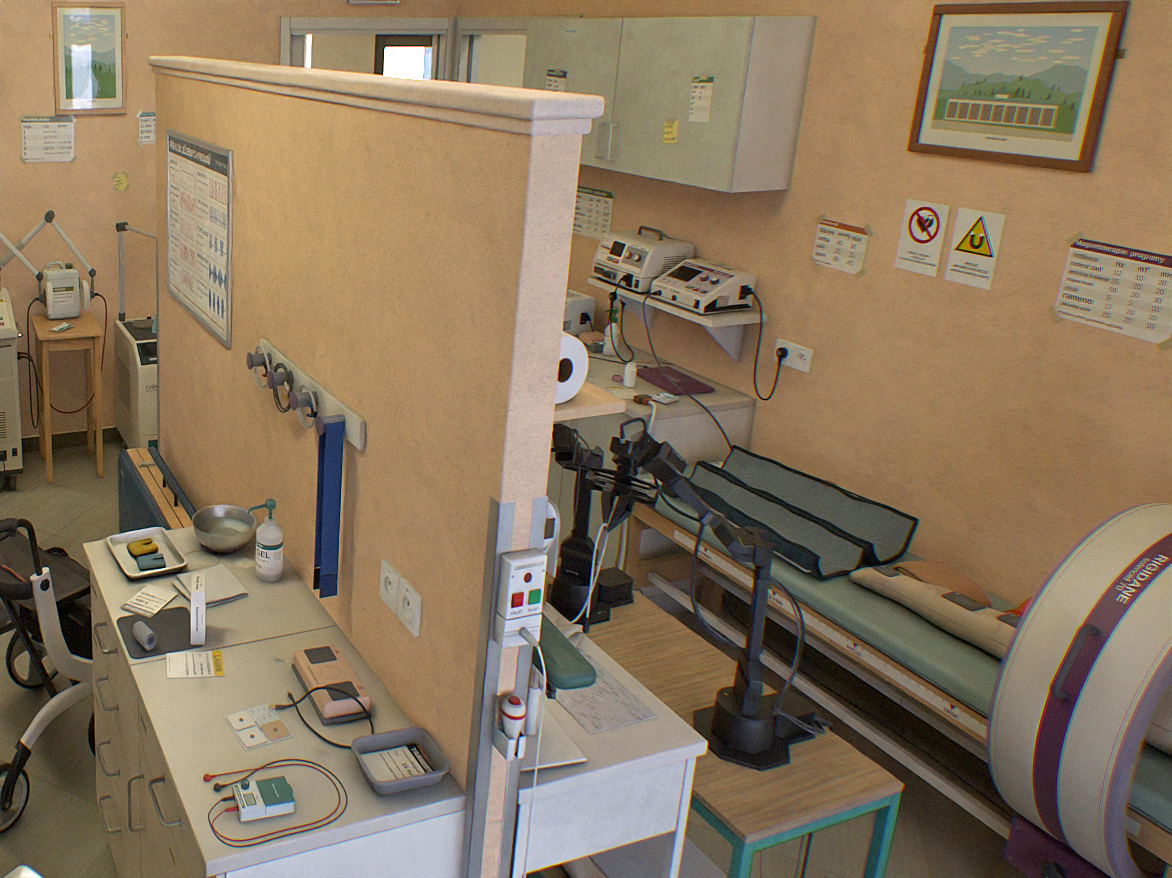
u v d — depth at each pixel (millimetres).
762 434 4080
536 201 1598
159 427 4092
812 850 3033
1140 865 2437
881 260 3528
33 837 3076
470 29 5887
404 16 5922
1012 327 3127
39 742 3485
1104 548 2401
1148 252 2768
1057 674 2323
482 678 1825
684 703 2444
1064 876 2506
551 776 1959
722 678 2538
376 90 2010
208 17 5562
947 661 2772
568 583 2795
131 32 5451
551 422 1720
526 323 1652
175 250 3627
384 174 2048
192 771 1971
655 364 4511
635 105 4206
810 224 3792
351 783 1940
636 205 4678
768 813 2101
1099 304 2891
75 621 3613
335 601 2461
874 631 2932
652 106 4112
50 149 5470
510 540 1756
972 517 3289
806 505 3585
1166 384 2754
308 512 2589
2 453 5238
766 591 2205
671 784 2064
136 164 5644
